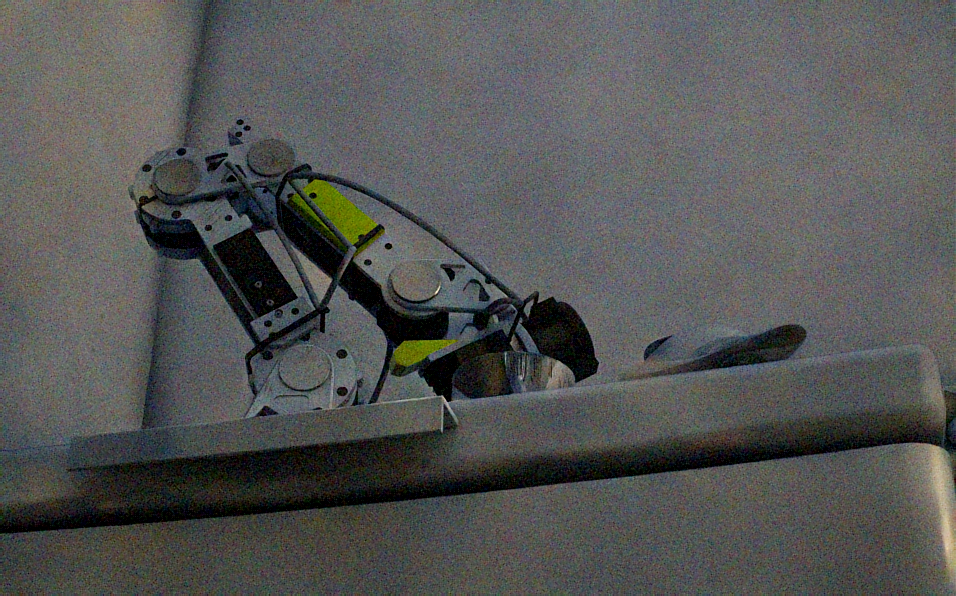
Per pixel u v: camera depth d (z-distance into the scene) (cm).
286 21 196.7
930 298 148.3
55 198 154.1
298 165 129.7
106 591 86.3
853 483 77.3
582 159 170.2
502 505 82.5
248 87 191.8
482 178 172.7
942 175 155.7
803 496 77.7
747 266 156.5
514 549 80.8
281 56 193.2
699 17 177.2
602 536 79.8
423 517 83.4
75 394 152.8
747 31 174.0
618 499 80.7
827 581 74.8
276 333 119.1
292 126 185.7
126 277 168.4
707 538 78.0
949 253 150.4
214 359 169.3
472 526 82.3
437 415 82.3
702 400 82.1
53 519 90.9
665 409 82.4
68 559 88.3
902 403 78.5
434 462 84.7
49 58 156.1
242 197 135.4
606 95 174.4
